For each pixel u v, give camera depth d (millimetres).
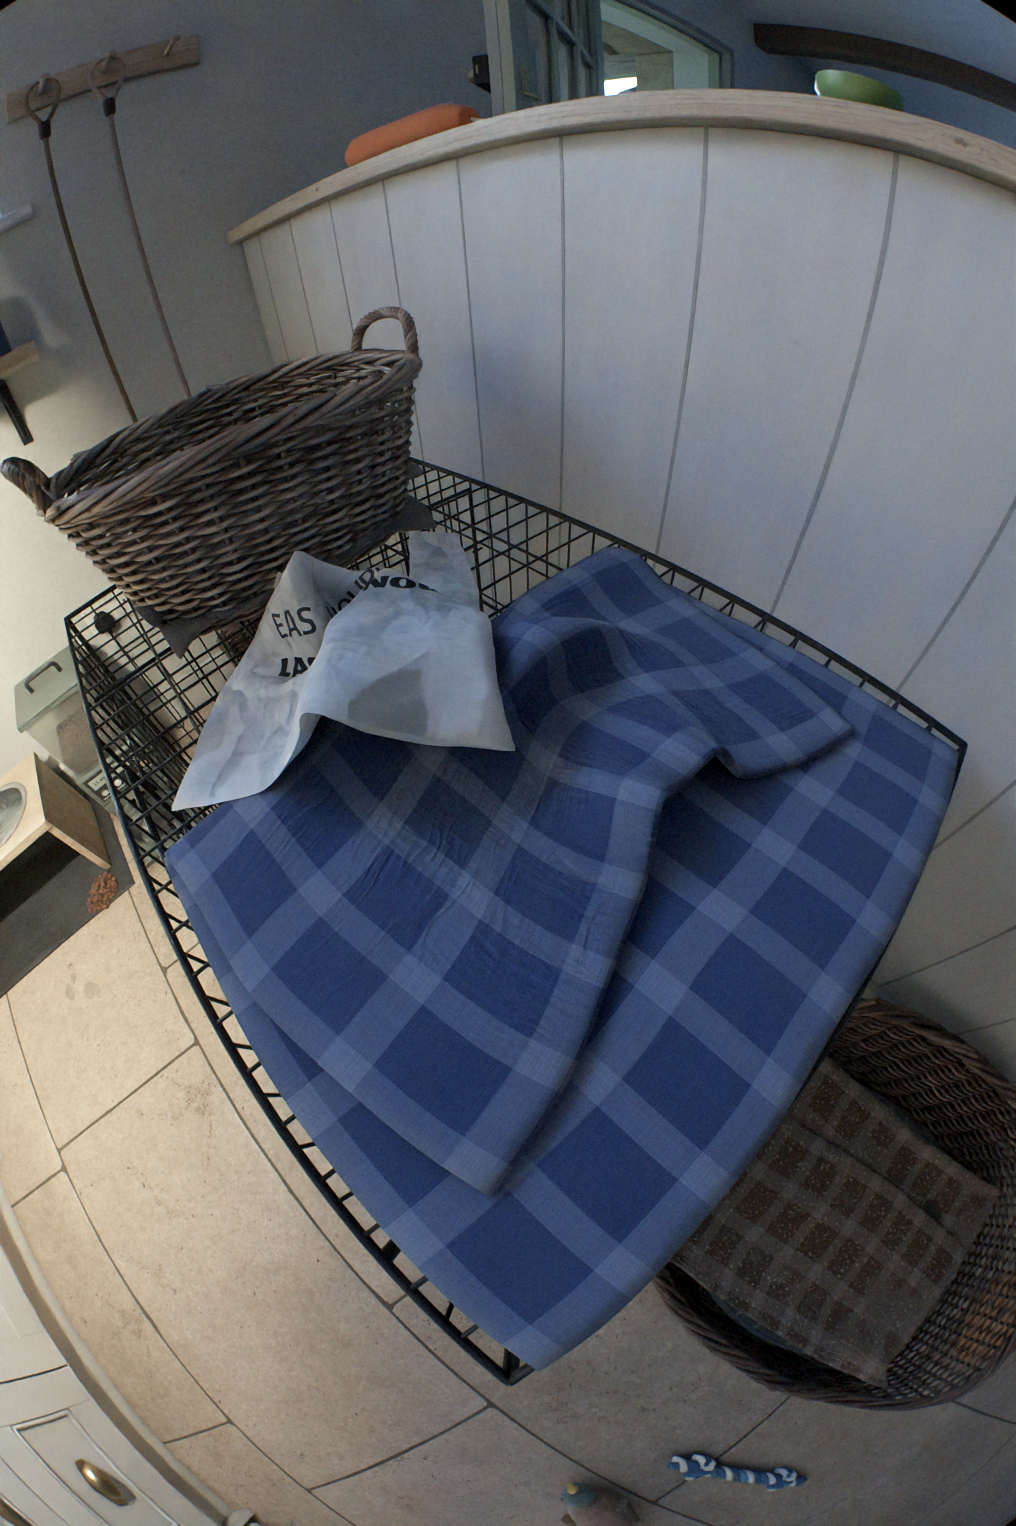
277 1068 242
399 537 900
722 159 198
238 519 385
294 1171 673
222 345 777
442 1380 457
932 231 144
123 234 472
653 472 478
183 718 413
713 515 459
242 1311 512
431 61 447
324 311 649
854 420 295
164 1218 599
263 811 324
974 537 275
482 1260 183
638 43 648
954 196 110
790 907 280
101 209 402
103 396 680
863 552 362
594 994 256
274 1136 707
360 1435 375
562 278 377
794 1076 223
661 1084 231
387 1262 187
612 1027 251
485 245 396
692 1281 532
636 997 260
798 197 190
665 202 257
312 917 290
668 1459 319
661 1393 416
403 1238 191
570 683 380
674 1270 550
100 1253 532
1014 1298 257
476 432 626
